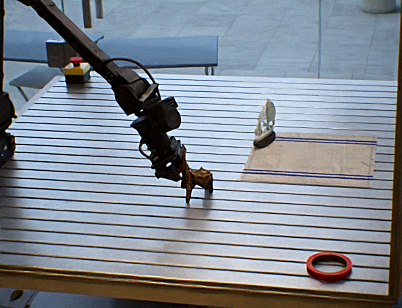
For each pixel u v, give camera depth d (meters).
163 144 2.204
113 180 2.419
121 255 2.053
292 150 2.544
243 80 3.105
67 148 2.632
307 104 2.869
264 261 2.001
